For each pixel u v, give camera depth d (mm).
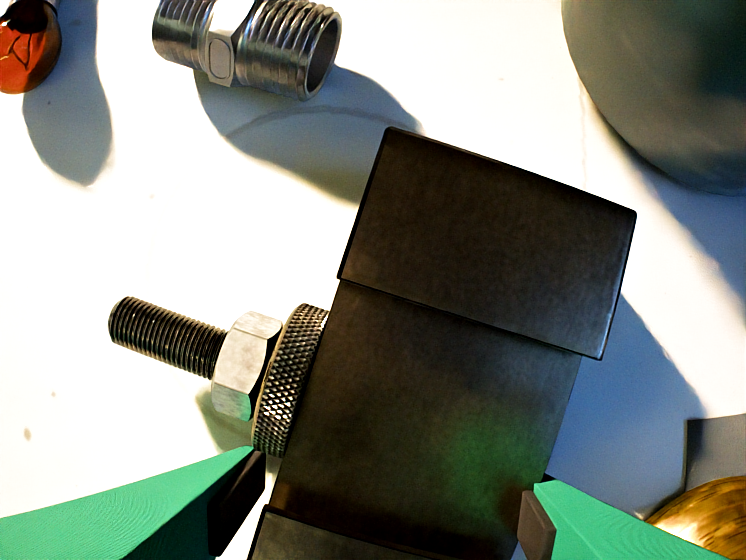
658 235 118
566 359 96
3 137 124
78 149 122
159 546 60
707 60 74
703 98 83
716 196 119
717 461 111
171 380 117
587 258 87
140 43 125
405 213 88
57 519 55
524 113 121
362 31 124
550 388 95
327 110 122
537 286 87
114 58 125
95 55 125
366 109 122
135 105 123
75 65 125
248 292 118
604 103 113
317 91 118
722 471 110
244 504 93
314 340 92
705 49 73
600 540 64
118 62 125
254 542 83
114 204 121
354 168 121
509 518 93
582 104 121
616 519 72
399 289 87
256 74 108
